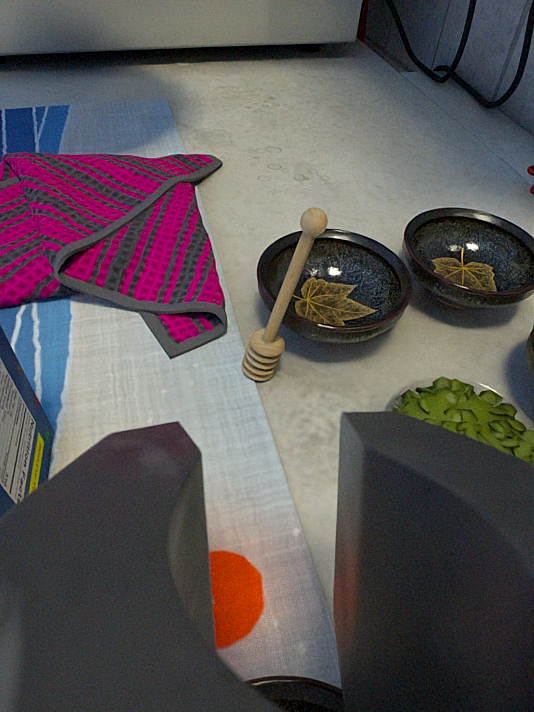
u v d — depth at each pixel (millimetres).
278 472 248
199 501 78
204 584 82
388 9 776
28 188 353
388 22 783
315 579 214
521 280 326
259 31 612
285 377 291
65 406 267
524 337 323
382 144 501
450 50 650
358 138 507
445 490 64
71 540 55
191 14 580
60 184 363
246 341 308
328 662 193
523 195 447
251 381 285
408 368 300
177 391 278
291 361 299
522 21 530
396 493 75
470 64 618
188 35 595
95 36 571
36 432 227
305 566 217
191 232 354
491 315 336
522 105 549
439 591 68
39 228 326
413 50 731
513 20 540
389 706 87
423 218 344
